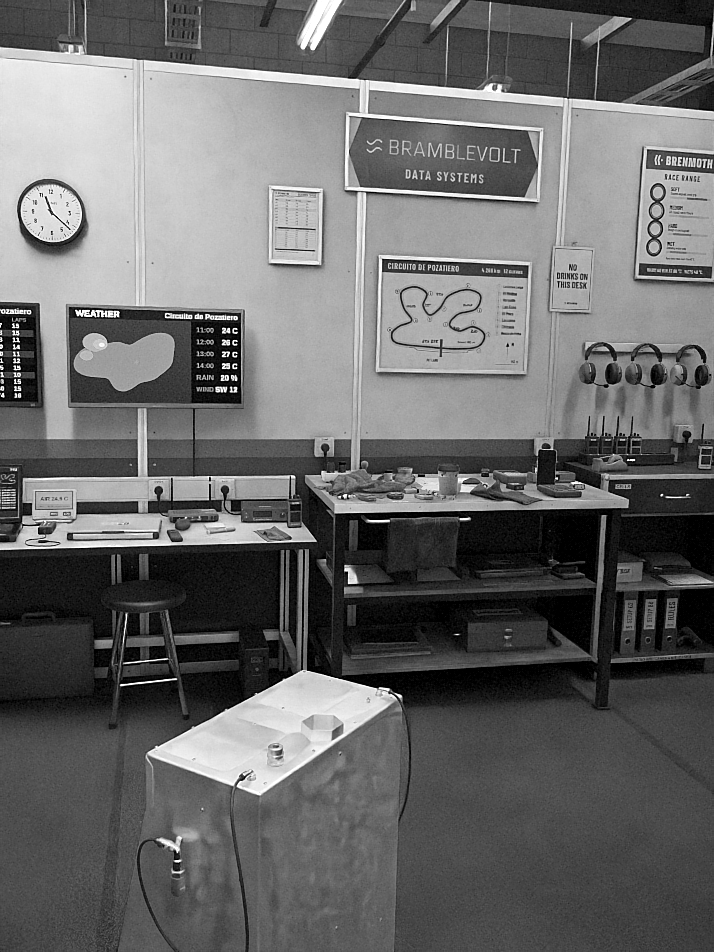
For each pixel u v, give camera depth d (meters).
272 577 3.998
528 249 4.028
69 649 3.655
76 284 3.633
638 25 7.489
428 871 2.535
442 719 3.557
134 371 3.648
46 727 3.397
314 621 4.006
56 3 6.934
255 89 3.670
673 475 3.905
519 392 4.121
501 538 4.212
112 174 3.600
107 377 3.629
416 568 3.335
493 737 3.406
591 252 4.086
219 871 1.381
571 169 4.015
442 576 3.738
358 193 3.822
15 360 3.543
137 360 3.644
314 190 3.766
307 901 1.468
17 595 3.767
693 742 3.406
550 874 2.535
